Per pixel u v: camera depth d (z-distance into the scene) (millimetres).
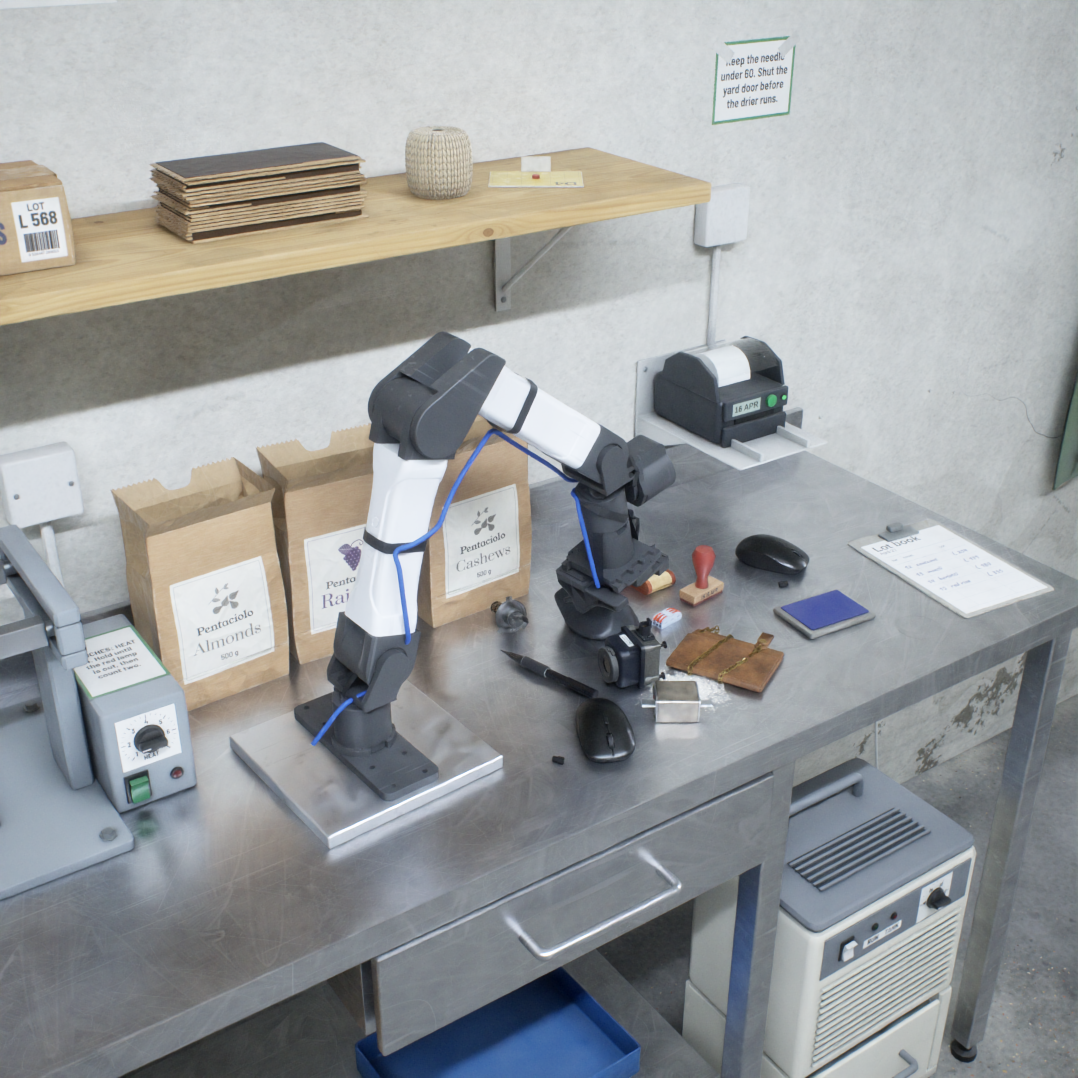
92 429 1547
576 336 1903
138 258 1304
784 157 1998
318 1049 1972
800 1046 1908
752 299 2074
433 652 1679
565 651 1683
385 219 1441
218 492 1564
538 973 1423
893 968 1958
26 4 1336
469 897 1320
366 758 1443
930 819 2004
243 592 1547
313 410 1705
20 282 1232
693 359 1904
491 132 1696
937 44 2089
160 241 1359
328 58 1537
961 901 2011
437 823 1389
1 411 1479
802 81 1960
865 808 2026
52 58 1370
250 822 1389
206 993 1184
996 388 2532
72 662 1275
